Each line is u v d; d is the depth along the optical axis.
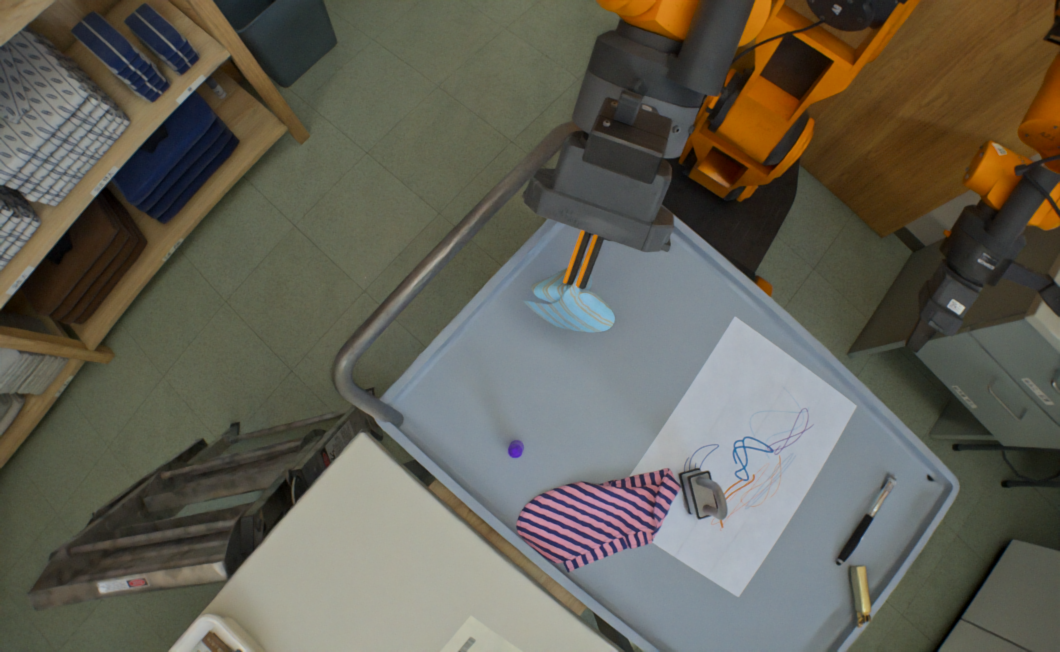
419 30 1.716
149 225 1.472
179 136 1.307
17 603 1.412
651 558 0.675
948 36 0.935
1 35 0.738
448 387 0.707
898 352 1.554
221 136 1.422
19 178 0.949
